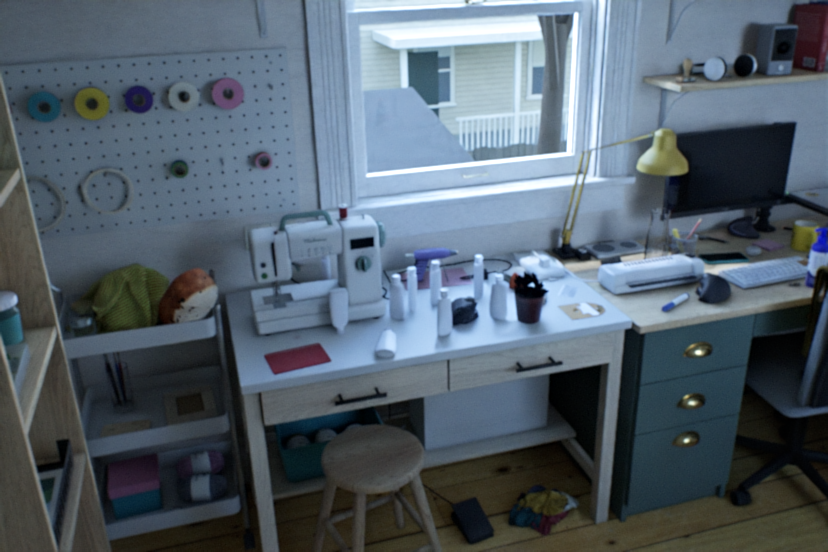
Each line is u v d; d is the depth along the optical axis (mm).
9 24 2046
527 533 2500
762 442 2739
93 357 2449
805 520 2521
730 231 2874
